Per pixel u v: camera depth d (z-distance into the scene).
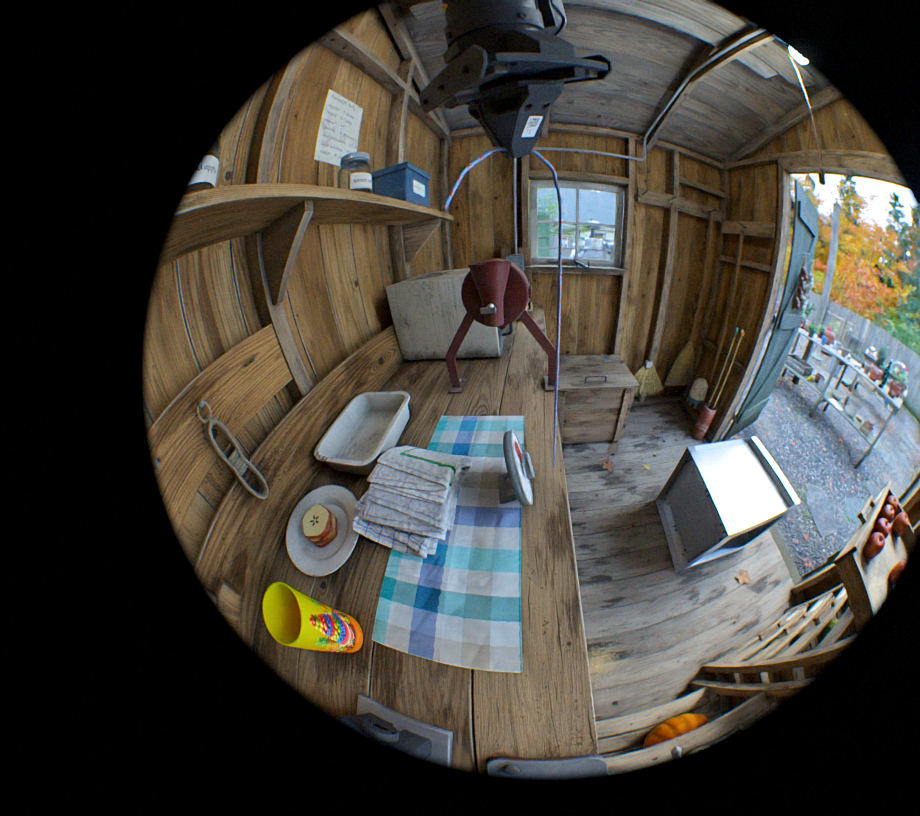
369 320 0.632
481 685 0.094
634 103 0.635
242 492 0.117
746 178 0.814
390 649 0.106
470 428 0.487
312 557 0.169
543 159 0.135
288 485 0.229
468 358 0.783
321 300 0.407
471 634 0.157
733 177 0.917
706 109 0.515
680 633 0.486
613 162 1.027
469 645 0.142
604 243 2.753
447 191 1.059
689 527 0.814
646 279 1.436
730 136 0.638
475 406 0.556
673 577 0.745
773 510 0.570
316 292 0.384
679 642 0.447
